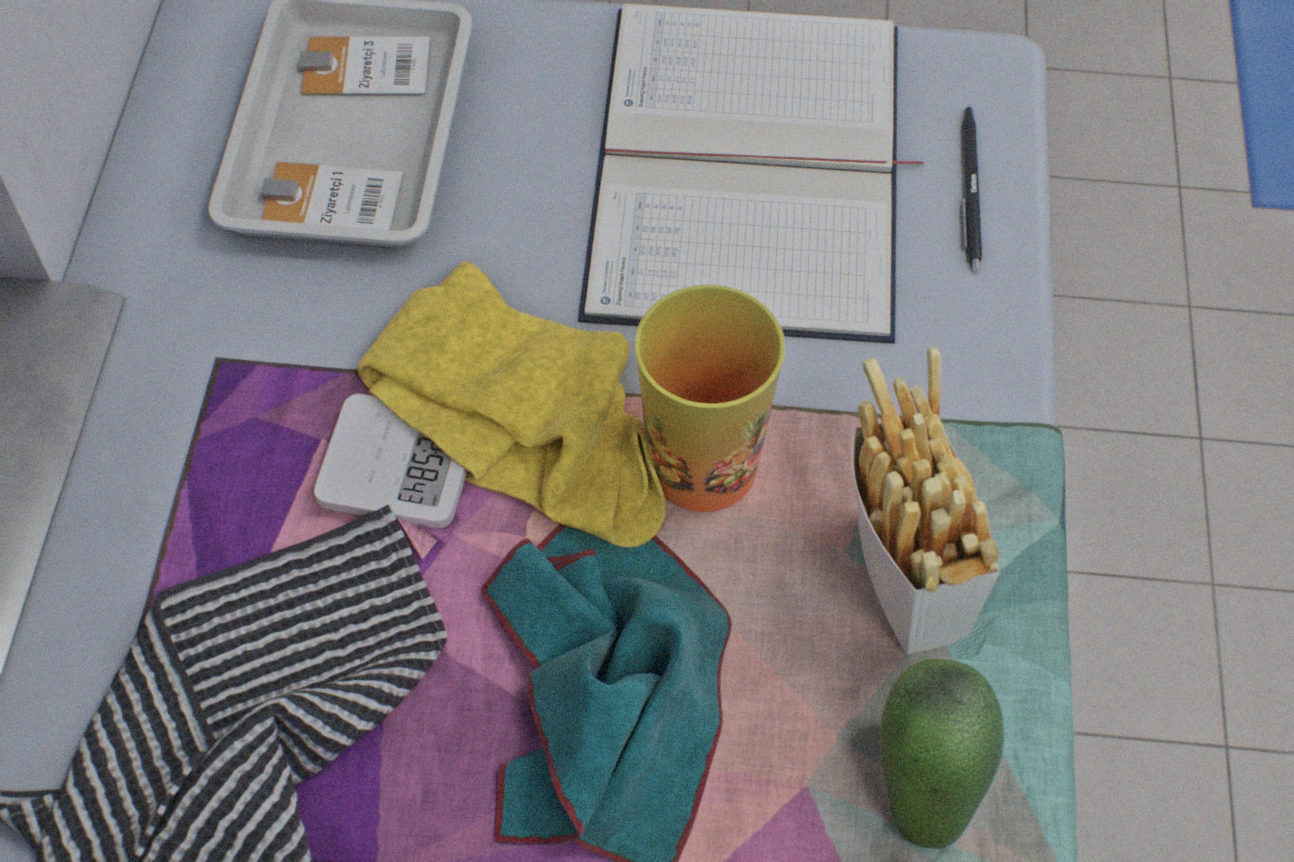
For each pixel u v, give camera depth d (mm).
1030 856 905
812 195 1140
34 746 933
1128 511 2048
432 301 1070
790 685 958
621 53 1199
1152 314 2205
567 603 951
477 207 1139
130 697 938
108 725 927
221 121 1176
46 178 1067
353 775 926
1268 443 2102
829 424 1050
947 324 1093
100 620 974
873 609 984
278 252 1117
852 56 1201
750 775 929
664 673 939
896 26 1231
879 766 933
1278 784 1868
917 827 885
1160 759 1881
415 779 925
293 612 974
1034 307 1101
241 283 1103
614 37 1224
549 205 1141
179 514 1011
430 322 1060
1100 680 1931
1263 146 2357
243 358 1072
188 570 991
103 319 1078
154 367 1067
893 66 1209
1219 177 2329
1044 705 951
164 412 1050
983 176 1160
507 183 1150
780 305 1091
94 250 1115
